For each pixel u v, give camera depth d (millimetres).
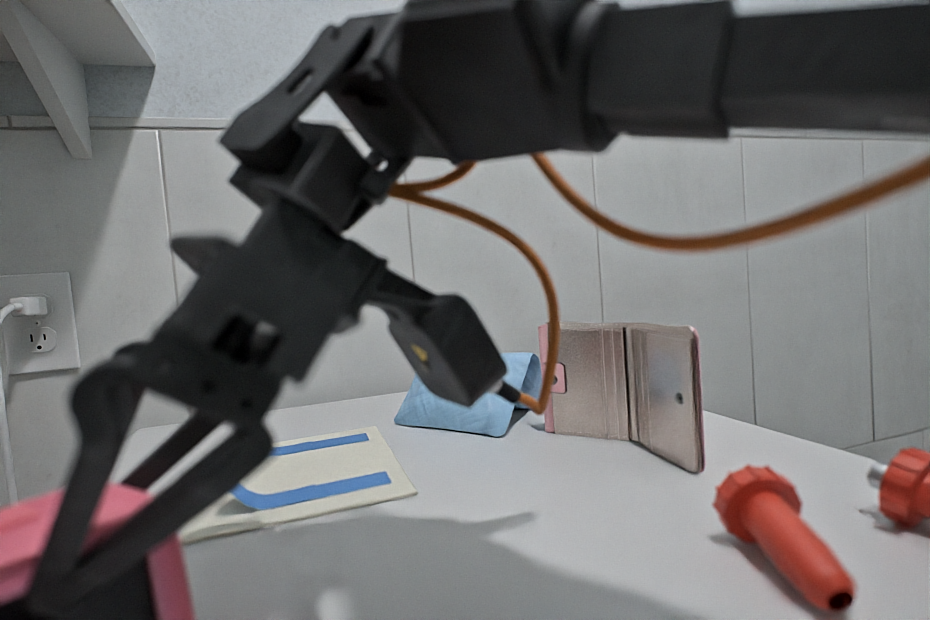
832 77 112
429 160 701
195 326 114
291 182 184
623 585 210
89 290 584
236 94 630
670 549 234
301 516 297
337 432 471
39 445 574
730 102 128
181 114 612
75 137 550
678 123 143
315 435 477
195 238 136
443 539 261
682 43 126
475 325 213
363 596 217
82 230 581
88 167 580
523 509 288
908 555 214
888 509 233
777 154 888
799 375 918
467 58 150
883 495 232
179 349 133
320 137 189
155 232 603
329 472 366
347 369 675
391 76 172
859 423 968
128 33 522
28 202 564
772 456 336
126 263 595
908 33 104
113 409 128
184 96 612
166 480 384
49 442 577
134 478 193
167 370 132
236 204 629
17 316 532
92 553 139
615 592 206
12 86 561
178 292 612
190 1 611
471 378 212
